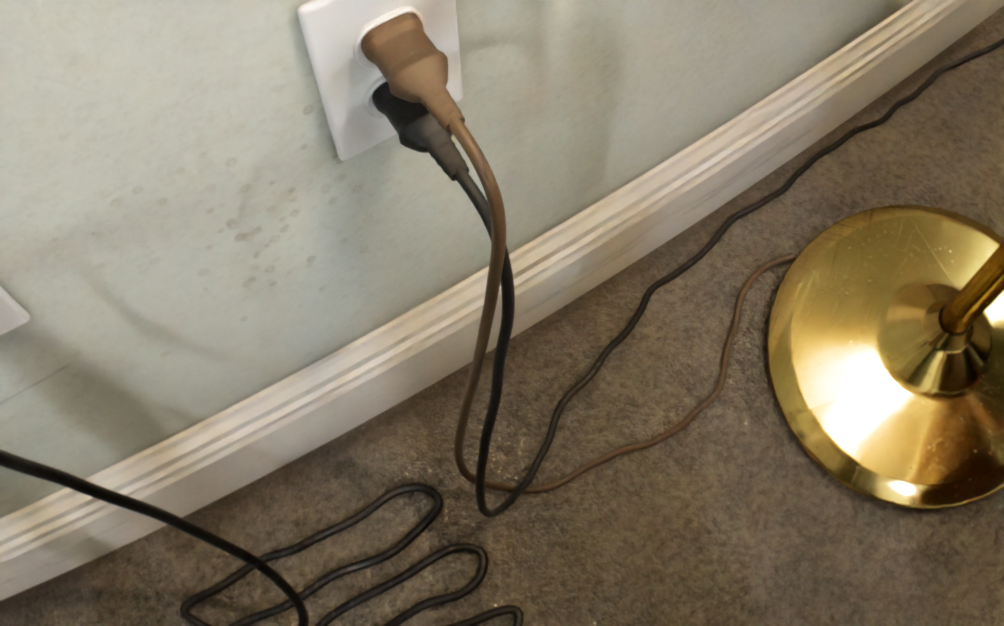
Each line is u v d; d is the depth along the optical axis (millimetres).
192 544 634
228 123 405
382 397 688
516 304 706
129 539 625
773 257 798
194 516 649
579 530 652
